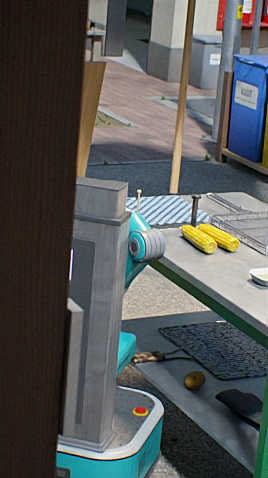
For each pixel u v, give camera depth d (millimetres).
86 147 5647
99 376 3198
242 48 10846
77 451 3261
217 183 7216
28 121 996
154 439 3499
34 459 1108
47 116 1003
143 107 9366
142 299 5139
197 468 3708
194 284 3263
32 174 1013
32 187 1017
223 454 3813
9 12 958
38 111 997
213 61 10336
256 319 2986
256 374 3722
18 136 996
